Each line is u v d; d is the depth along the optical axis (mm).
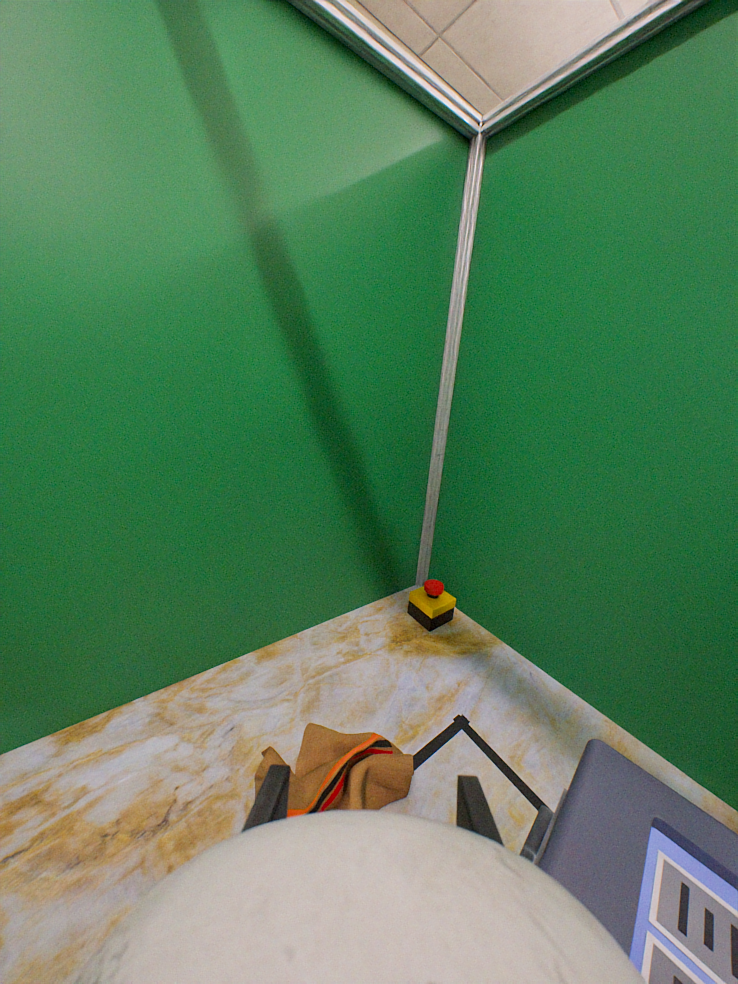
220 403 415
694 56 326
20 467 327
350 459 560
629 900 108
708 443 359
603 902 107
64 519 360
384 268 490
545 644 553
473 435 607
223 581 492
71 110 279
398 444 614
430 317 567
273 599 555
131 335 346
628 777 143
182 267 353
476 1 1415
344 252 448
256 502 484
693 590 388
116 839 329
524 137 461
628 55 364
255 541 503
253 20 327
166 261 344
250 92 342
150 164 316
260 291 403
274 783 66
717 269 335
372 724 457
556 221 445
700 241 341
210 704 469
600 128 393
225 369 407
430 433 656
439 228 524
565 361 462
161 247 338
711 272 338
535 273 477
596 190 405
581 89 402
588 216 415
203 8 305
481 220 531
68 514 360
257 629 555
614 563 451
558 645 534
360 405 539
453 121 475
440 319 582
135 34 286
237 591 511
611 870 115
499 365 544
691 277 350
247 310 401
